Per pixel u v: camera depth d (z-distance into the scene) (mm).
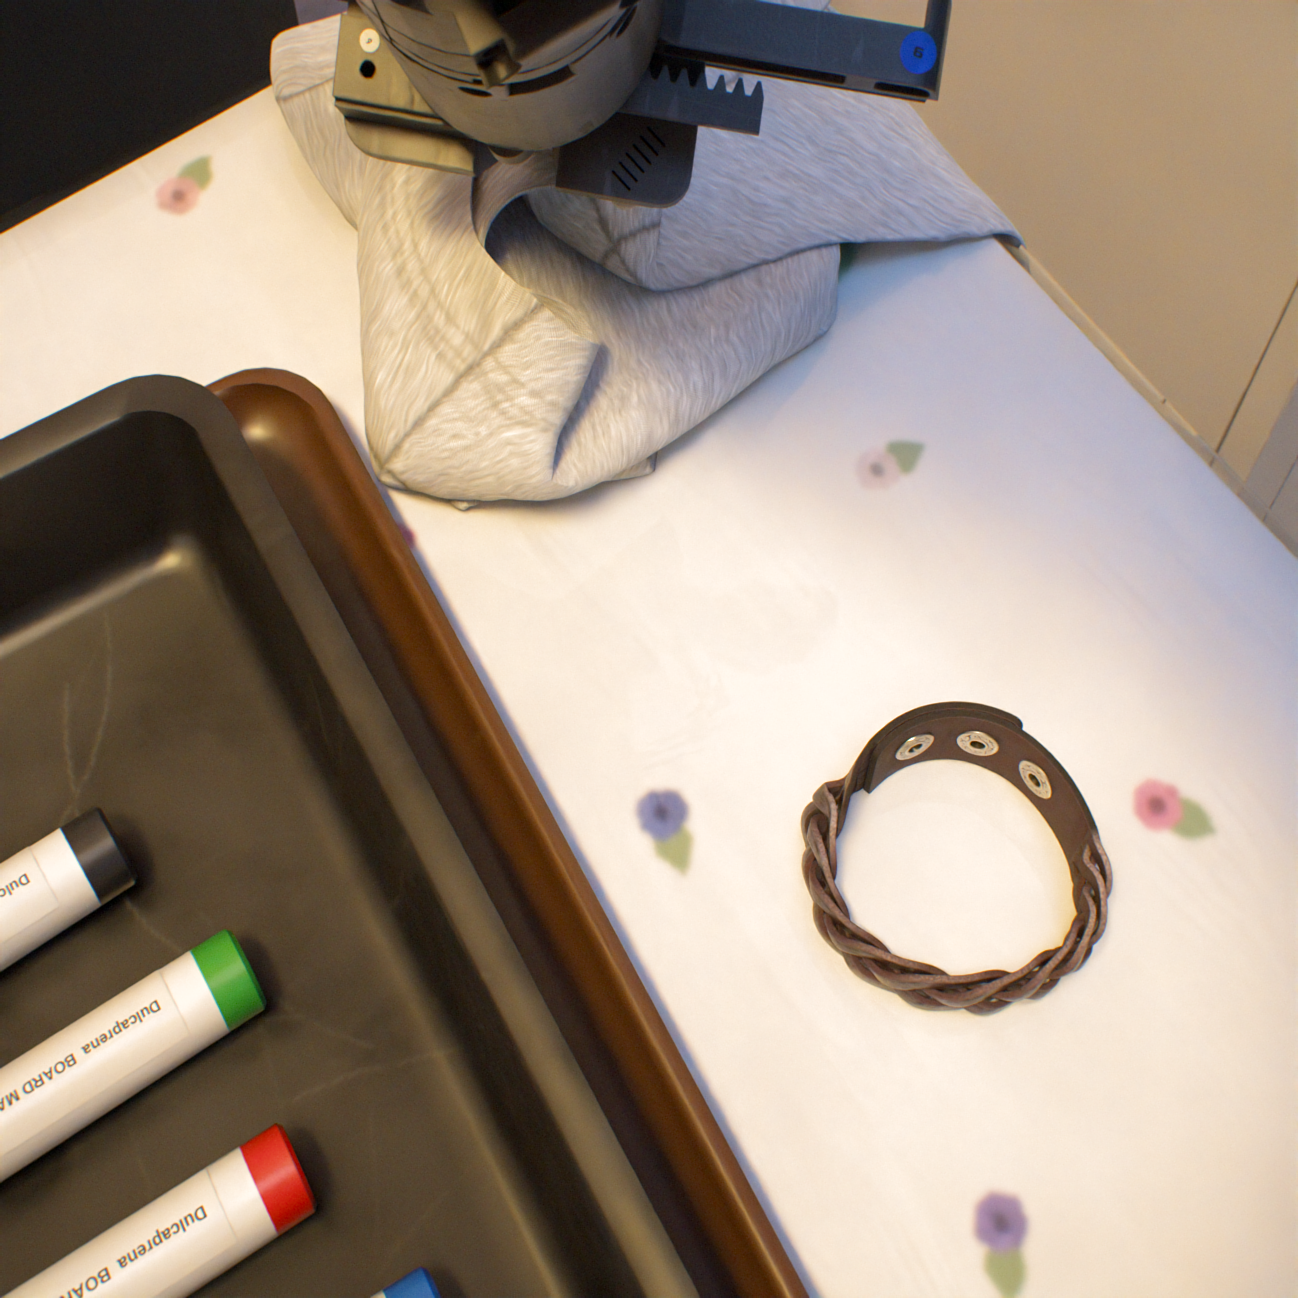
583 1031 381
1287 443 854
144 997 360
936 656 430
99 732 405
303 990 380
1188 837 411
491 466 422
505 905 393
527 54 255
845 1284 367
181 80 621
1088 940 383
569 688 424
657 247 458
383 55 366
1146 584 440
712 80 477
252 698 409
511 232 453
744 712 423
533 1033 334
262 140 496
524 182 435
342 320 470
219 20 614
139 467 404
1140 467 455
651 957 396
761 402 461
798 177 469
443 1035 375
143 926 385
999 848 409
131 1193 361
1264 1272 370
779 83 485
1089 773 417
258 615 408
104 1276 336
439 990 376
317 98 474
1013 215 909
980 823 411
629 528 444
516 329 418
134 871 381
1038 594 438
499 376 419
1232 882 406
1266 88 726
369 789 366
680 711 422
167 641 415
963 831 410
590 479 425
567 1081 331
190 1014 361
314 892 389
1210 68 747
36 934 372
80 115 604
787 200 465
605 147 380
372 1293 354
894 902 403
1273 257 768
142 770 401
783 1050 387
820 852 390
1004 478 453
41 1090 351
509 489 424
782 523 446
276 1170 347
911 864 407
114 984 380
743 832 409
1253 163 752
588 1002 382
